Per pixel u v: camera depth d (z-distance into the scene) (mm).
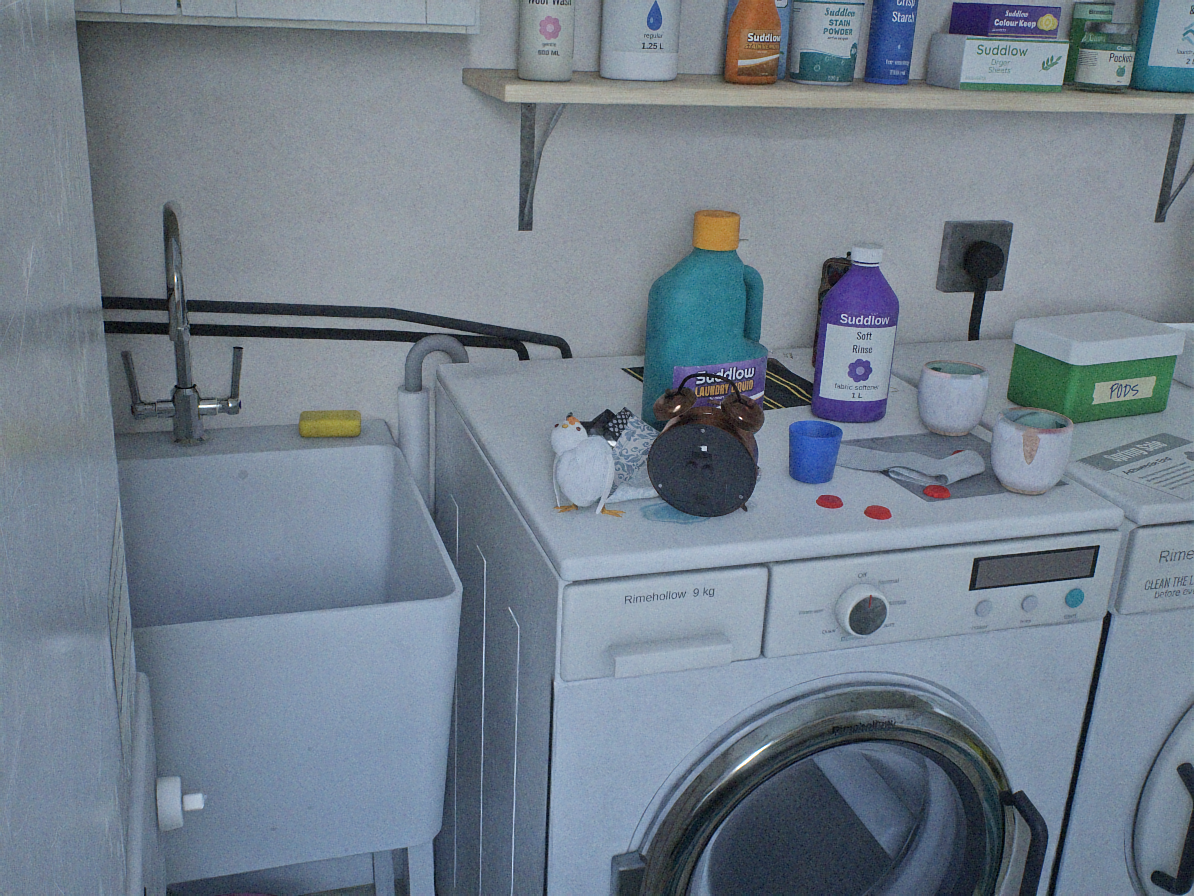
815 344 1956
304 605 1888
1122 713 1601
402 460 1795
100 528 519
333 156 1828
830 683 1454
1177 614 1569
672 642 1341
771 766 1392
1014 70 1880
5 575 276
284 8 1464
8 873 256
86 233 547
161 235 1796
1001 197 2183
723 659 1346
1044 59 1885
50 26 452
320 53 1775
